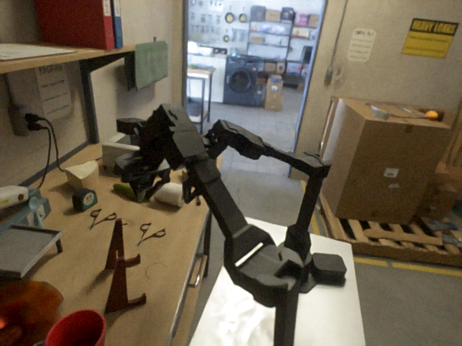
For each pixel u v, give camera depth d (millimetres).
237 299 883
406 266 2226
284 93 7836
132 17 1866
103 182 1204
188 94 6120
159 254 873
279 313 433
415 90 2804
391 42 2631
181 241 934
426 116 2234
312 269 996
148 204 1098
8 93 996
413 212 2421
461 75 2706
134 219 1009
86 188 1035
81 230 932
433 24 2533
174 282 787
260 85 6269
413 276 2138
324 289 953
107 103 1685
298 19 7615
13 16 976
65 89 1292
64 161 1325
